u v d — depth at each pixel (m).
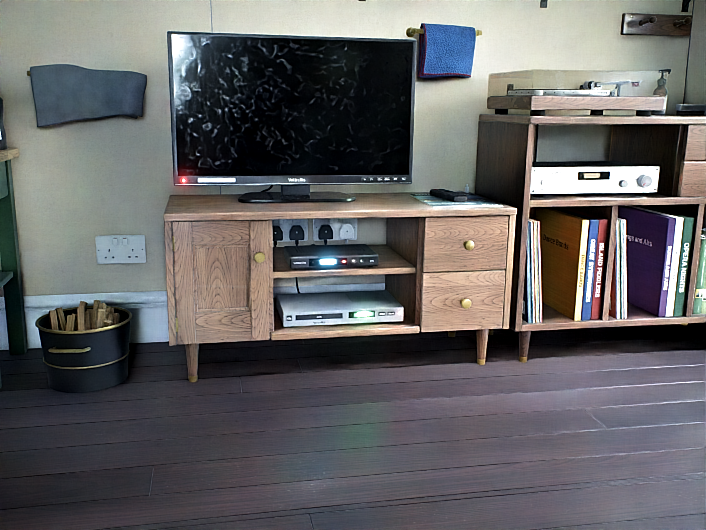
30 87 2.238
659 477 1.613
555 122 2.097
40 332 2.021
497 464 1.659
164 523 1.411
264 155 2.192
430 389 2.082
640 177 2.246
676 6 2.586
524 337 2.285
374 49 2.188
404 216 2.070
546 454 1.707
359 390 2.067
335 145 2.227
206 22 2.295
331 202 2.196
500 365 2.281
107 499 1.496
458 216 2.114
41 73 2.177
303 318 2.126
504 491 1.542
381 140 2.252
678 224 2.272
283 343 2.460
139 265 2.416
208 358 2.309
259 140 2.180
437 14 2.429
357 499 1.502
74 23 2.224
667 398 2.047
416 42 2.210
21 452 1.689
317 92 2.183
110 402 1.967
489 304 2.189
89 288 2.401
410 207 2.112
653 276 2.345
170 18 2.272
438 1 2.421
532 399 2.023
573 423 1.875
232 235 1.994
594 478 1.603
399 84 2.225
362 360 2.308
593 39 2.553
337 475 1.597
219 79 2.120
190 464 1.638
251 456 1.677
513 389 2.091
